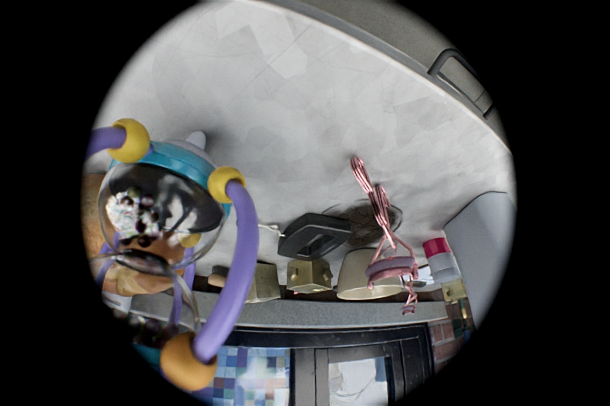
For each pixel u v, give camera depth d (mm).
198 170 104
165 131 144
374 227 270
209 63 107
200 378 51
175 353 52
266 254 356
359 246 324
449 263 276
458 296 519
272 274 383
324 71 112
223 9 84
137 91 116
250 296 337
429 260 302
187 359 52
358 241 308
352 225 265
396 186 199
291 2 152
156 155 92
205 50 101
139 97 119
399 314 599
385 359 601
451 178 188
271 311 483
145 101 122
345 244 319
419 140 152
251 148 160
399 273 108
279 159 170
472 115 130
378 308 588
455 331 676
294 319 491
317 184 197
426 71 198
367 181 164
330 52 104
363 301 634
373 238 299
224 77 114
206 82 116
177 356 51
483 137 144
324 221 237
